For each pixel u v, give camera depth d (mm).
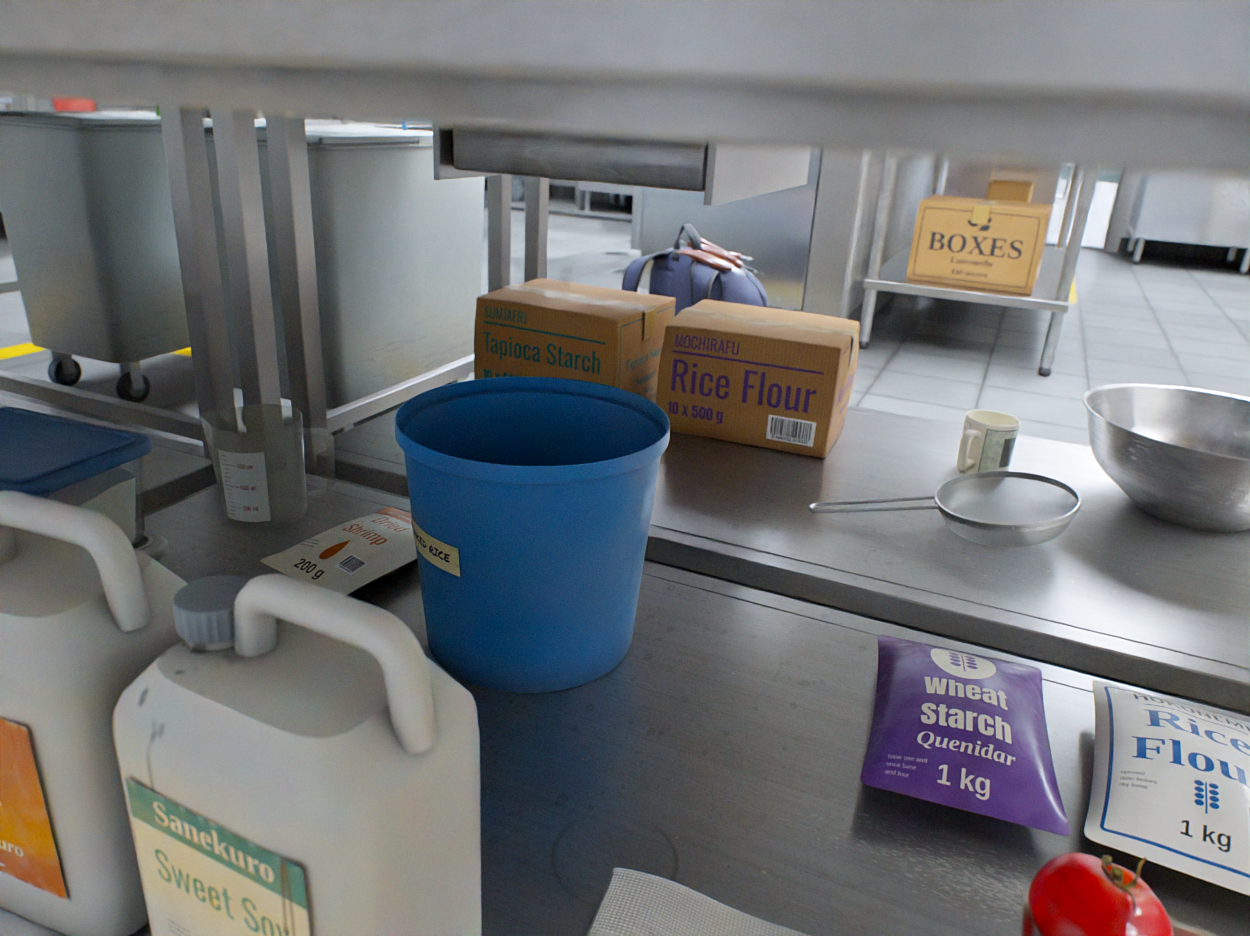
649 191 3121
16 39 237
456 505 790
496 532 788
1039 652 1024
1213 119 163
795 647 963
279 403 1314
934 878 679
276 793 439
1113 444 1294
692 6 163
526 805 729
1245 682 944
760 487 1366
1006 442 1420
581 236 5362
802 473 1427
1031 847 713
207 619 494
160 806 485
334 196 1765
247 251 1205
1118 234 5834
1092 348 3297
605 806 732
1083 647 1001
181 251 1253
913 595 1081
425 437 926
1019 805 708
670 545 1185
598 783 757
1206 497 1214
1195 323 3820
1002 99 176
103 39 224
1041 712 819
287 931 465
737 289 2123
